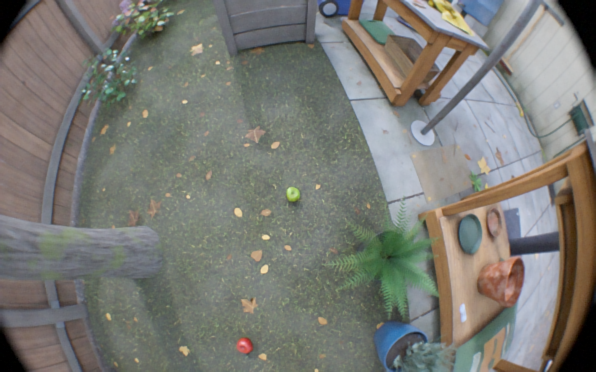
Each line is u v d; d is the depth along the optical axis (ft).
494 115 3.400
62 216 2.363
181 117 3.314
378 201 2.793
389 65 3.071
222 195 2.860
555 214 2.400
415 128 3.148
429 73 2.646
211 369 2.045
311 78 3.493
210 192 2.876
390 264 1.974
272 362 2.125
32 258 0.479
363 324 2.277
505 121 3.372
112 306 2.243
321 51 3.769
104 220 2.744
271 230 2.706
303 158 3.004
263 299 2.430
